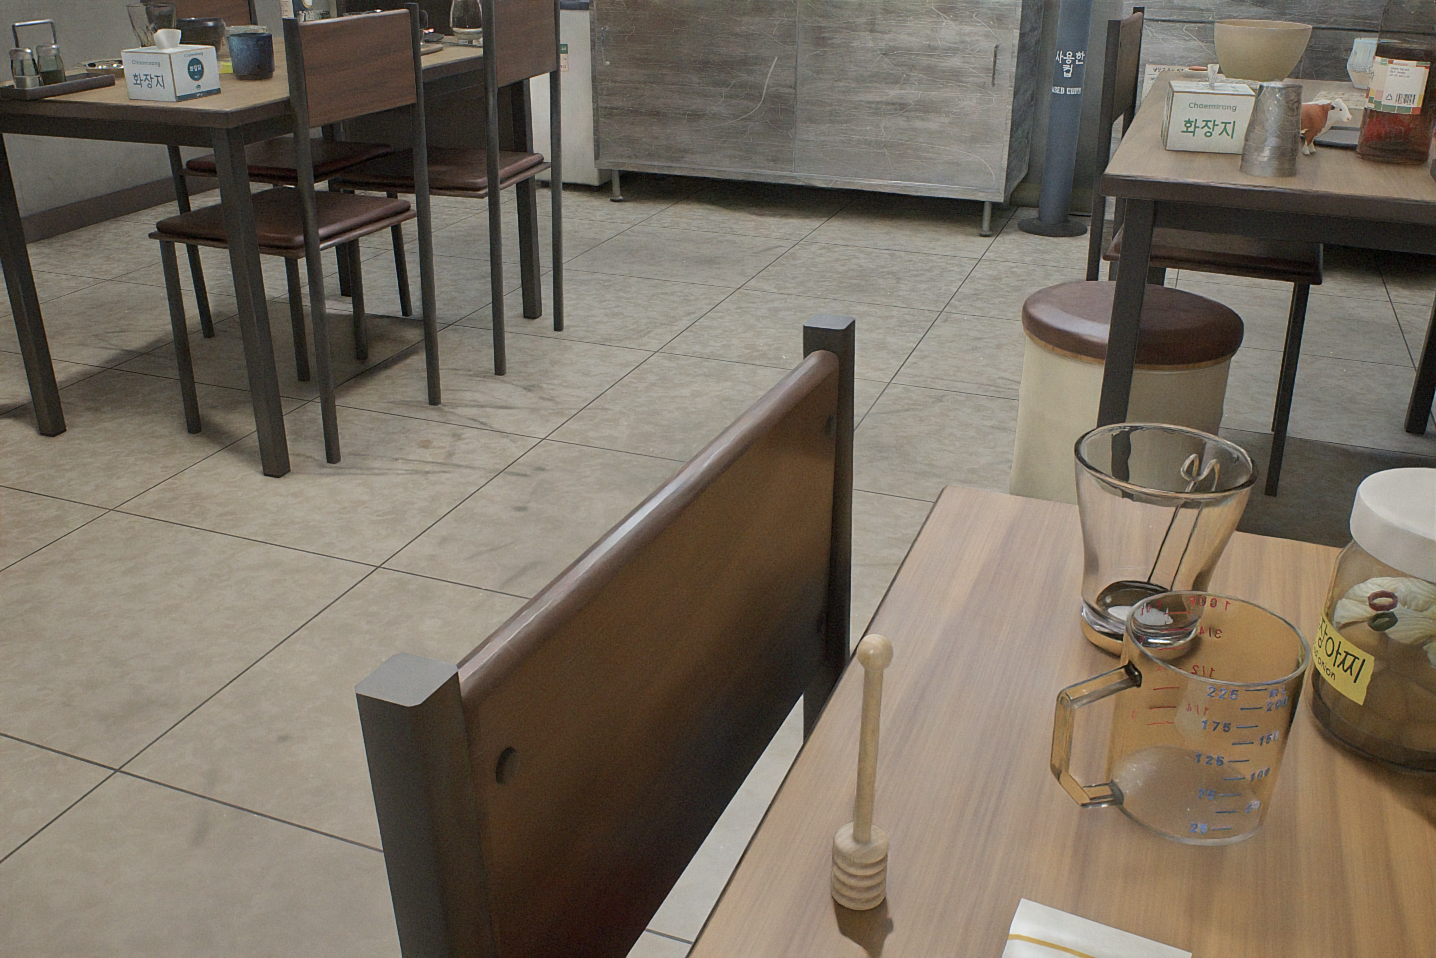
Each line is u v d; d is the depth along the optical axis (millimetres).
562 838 430
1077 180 4582
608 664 440
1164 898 465
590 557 433
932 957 439
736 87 4351
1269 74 2409
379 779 352
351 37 2347
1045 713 571
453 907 366
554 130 3112
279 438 2474
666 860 526
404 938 376
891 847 491
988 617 647
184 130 2253
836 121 4298
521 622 394
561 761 419
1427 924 452
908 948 443
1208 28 3659
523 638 388
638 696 469
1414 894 466
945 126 4174
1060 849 490
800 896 466
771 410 559
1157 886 471
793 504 600
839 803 515
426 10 5247
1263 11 3587
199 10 3096
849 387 649
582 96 4709
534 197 3311
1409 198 1568
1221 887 470
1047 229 4314
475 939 380
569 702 417
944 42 4070
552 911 433
